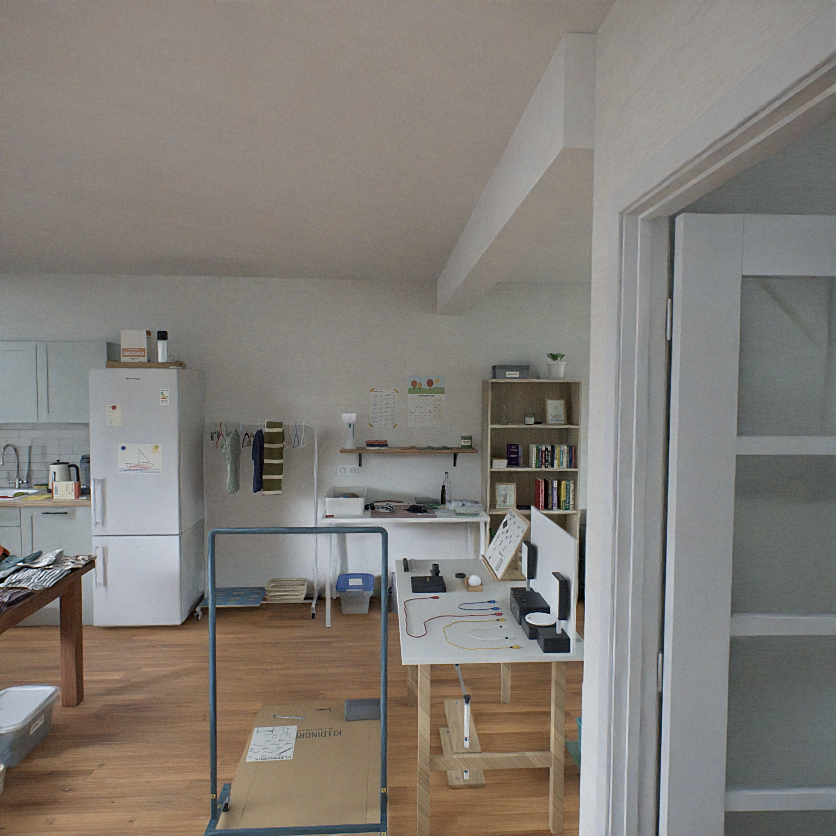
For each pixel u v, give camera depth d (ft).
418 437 16.343
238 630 14.069
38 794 8.364
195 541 15.153
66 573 10.058
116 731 9.908
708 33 3.220
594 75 4.926
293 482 16.184
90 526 14.037
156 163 7.845
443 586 9.347
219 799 7.778
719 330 4.250
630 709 4.471
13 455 15.673
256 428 16.053
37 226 10.978
